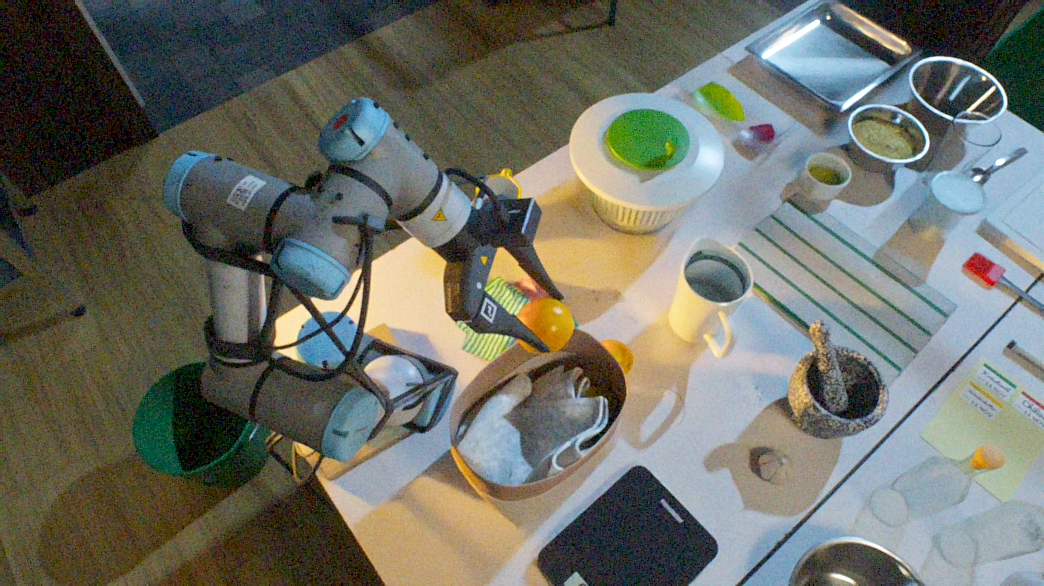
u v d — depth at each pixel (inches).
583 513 37.57
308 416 24.62
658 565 36.06
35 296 80.34
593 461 36.85
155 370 74.98
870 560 34.83
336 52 104.01
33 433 70.99
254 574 63.43
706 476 39.34
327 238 19.94
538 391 38.84
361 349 34.71
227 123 95.87
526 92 98.81
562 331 28.92
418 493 38.92
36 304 79.73
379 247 83.91
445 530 37.80
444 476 39.45
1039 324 44.62
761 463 38.73
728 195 50.77
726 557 36.90
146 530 65.60
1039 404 41.42
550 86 99.48
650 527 37.13
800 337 44.23
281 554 64.41
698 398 41.98
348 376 27.05
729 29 106.53
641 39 105.23
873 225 49.18
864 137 51.90
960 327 44.54
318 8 110.08
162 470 58.60
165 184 21.30
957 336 44.18
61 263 82.94
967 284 46.37
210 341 24.39
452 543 37.42
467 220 24.04
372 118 20.81
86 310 79.24
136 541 65.03
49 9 74.28
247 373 25.26
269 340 24.99
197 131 95.07
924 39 101.29
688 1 110.48
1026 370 42.80
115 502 67.07
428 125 95.29
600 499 37.98
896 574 34.16
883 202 50.35
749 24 107.22
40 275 71.46
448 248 24.23
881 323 44.42
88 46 79.82
